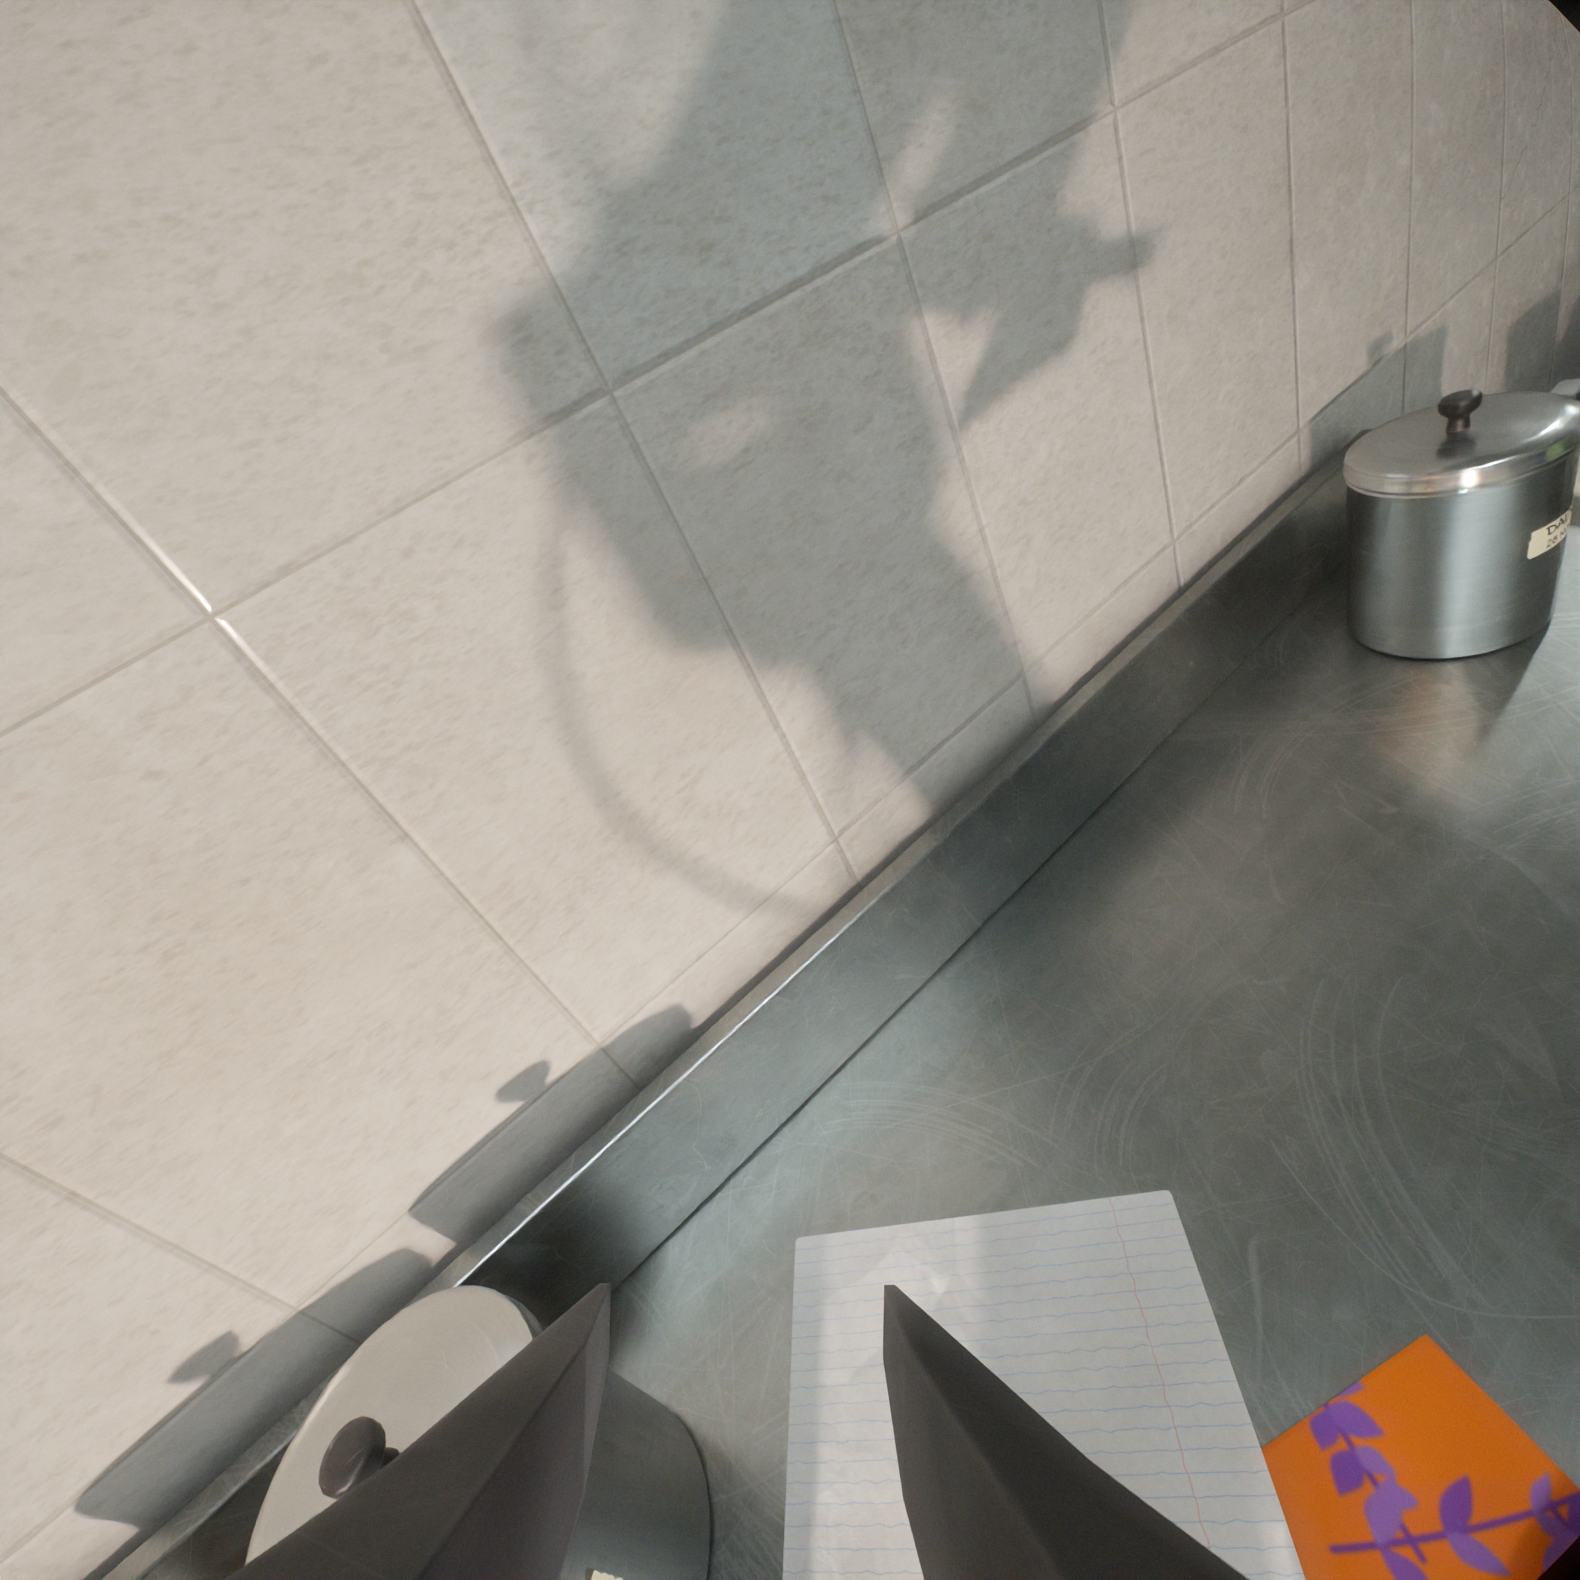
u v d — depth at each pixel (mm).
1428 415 583
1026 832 586
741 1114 502
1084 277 503
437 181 304
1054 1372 362
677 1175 485
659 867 449
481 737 373
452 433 331
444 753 366
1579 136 850
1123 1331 363
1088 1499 64
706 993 494
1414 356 772
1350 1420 310
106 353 267
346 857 354
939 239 436
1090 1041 482
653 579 399
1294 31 548
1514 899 441
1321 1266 352
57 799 293
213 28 260
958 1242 423
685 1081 467
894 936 535
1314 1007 441
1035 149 455
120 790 302
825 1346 411
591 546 377
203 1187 359
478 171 310
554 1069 447
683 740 434
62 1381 349
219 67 263
